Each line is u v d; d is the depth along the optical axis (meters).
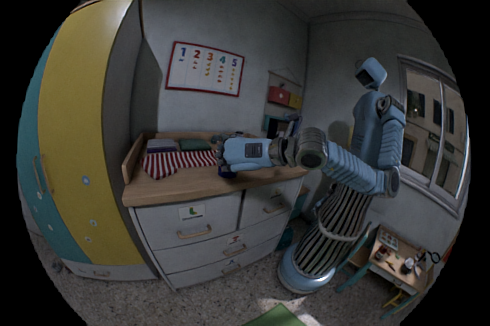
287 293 0.716
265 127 1.348
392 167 0.234
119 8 0.126
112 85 0.334
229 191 0.514
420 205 0.453
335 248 0.594
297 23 1.101
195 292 0.663
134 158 0.499
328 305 0.529
